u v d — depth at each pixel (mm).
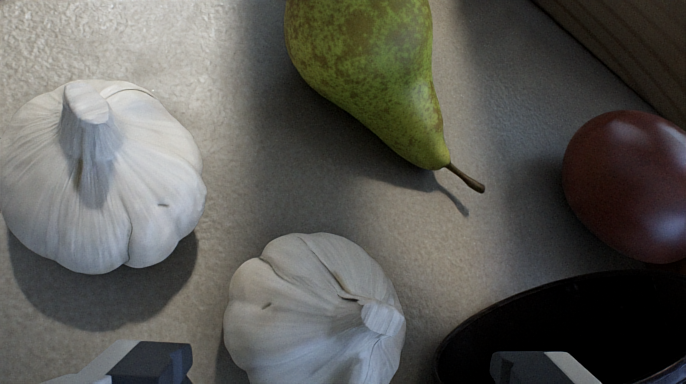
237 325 126
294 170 180
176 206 125
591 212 205
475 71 239
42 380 128
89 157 110
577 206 211
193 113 172
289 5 162
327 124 193
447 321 185
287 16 164
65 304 136
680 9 241
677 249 196
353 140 196
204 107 174
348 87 164
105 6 172
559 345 186
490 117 233
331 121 194
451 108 224
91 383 72
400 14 151
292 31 162
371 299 114
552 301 187
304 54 162
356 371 123
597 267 228
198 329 148
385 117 175
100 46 166
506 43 257
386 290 136
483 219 209
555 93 260
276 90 189
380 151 199
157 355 84
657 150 185
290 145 183
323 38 154
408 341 176
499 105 238
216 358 148
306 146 186
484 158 222
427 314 183
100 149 110
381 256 183
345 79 161
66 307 136
